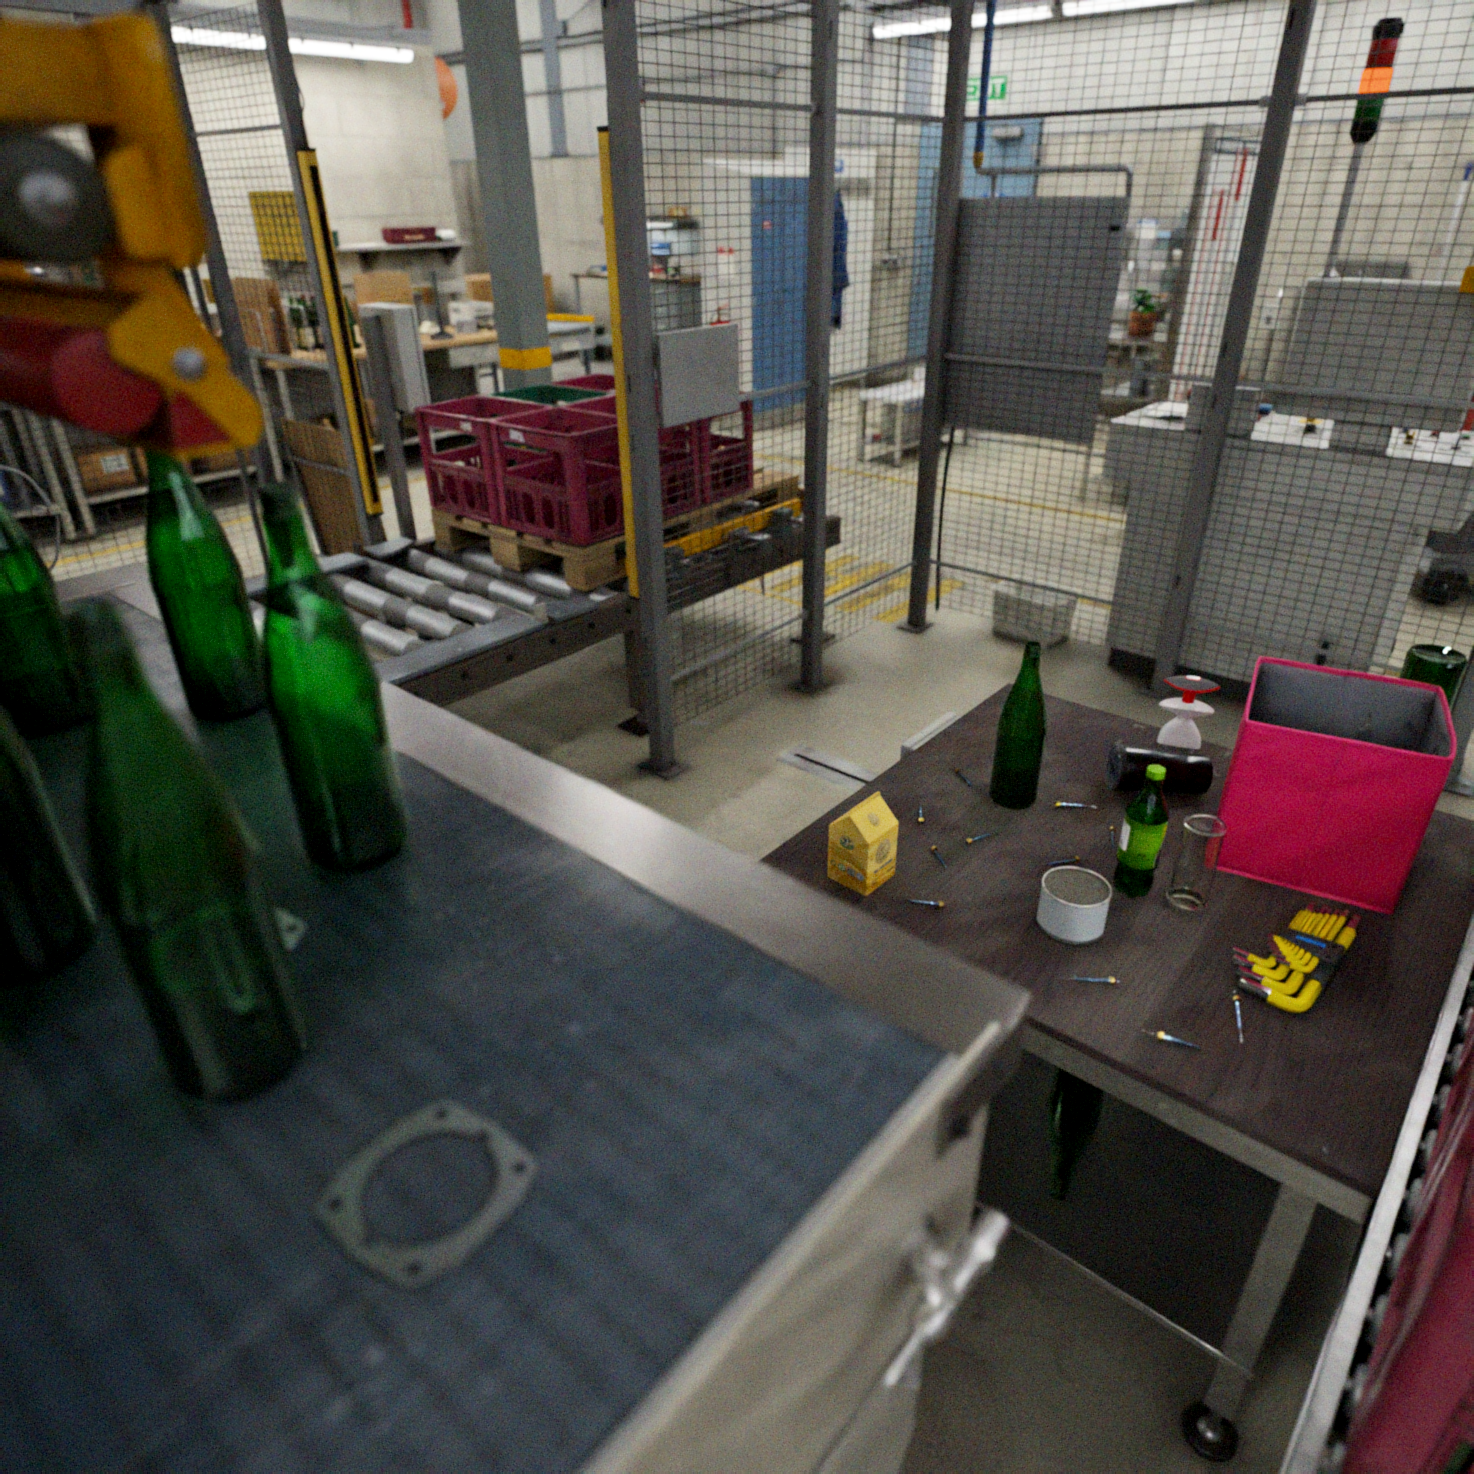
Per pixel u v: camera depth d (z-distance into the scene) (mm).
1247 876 1646
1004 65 7693
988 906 1588
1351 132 2747
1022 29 7520
